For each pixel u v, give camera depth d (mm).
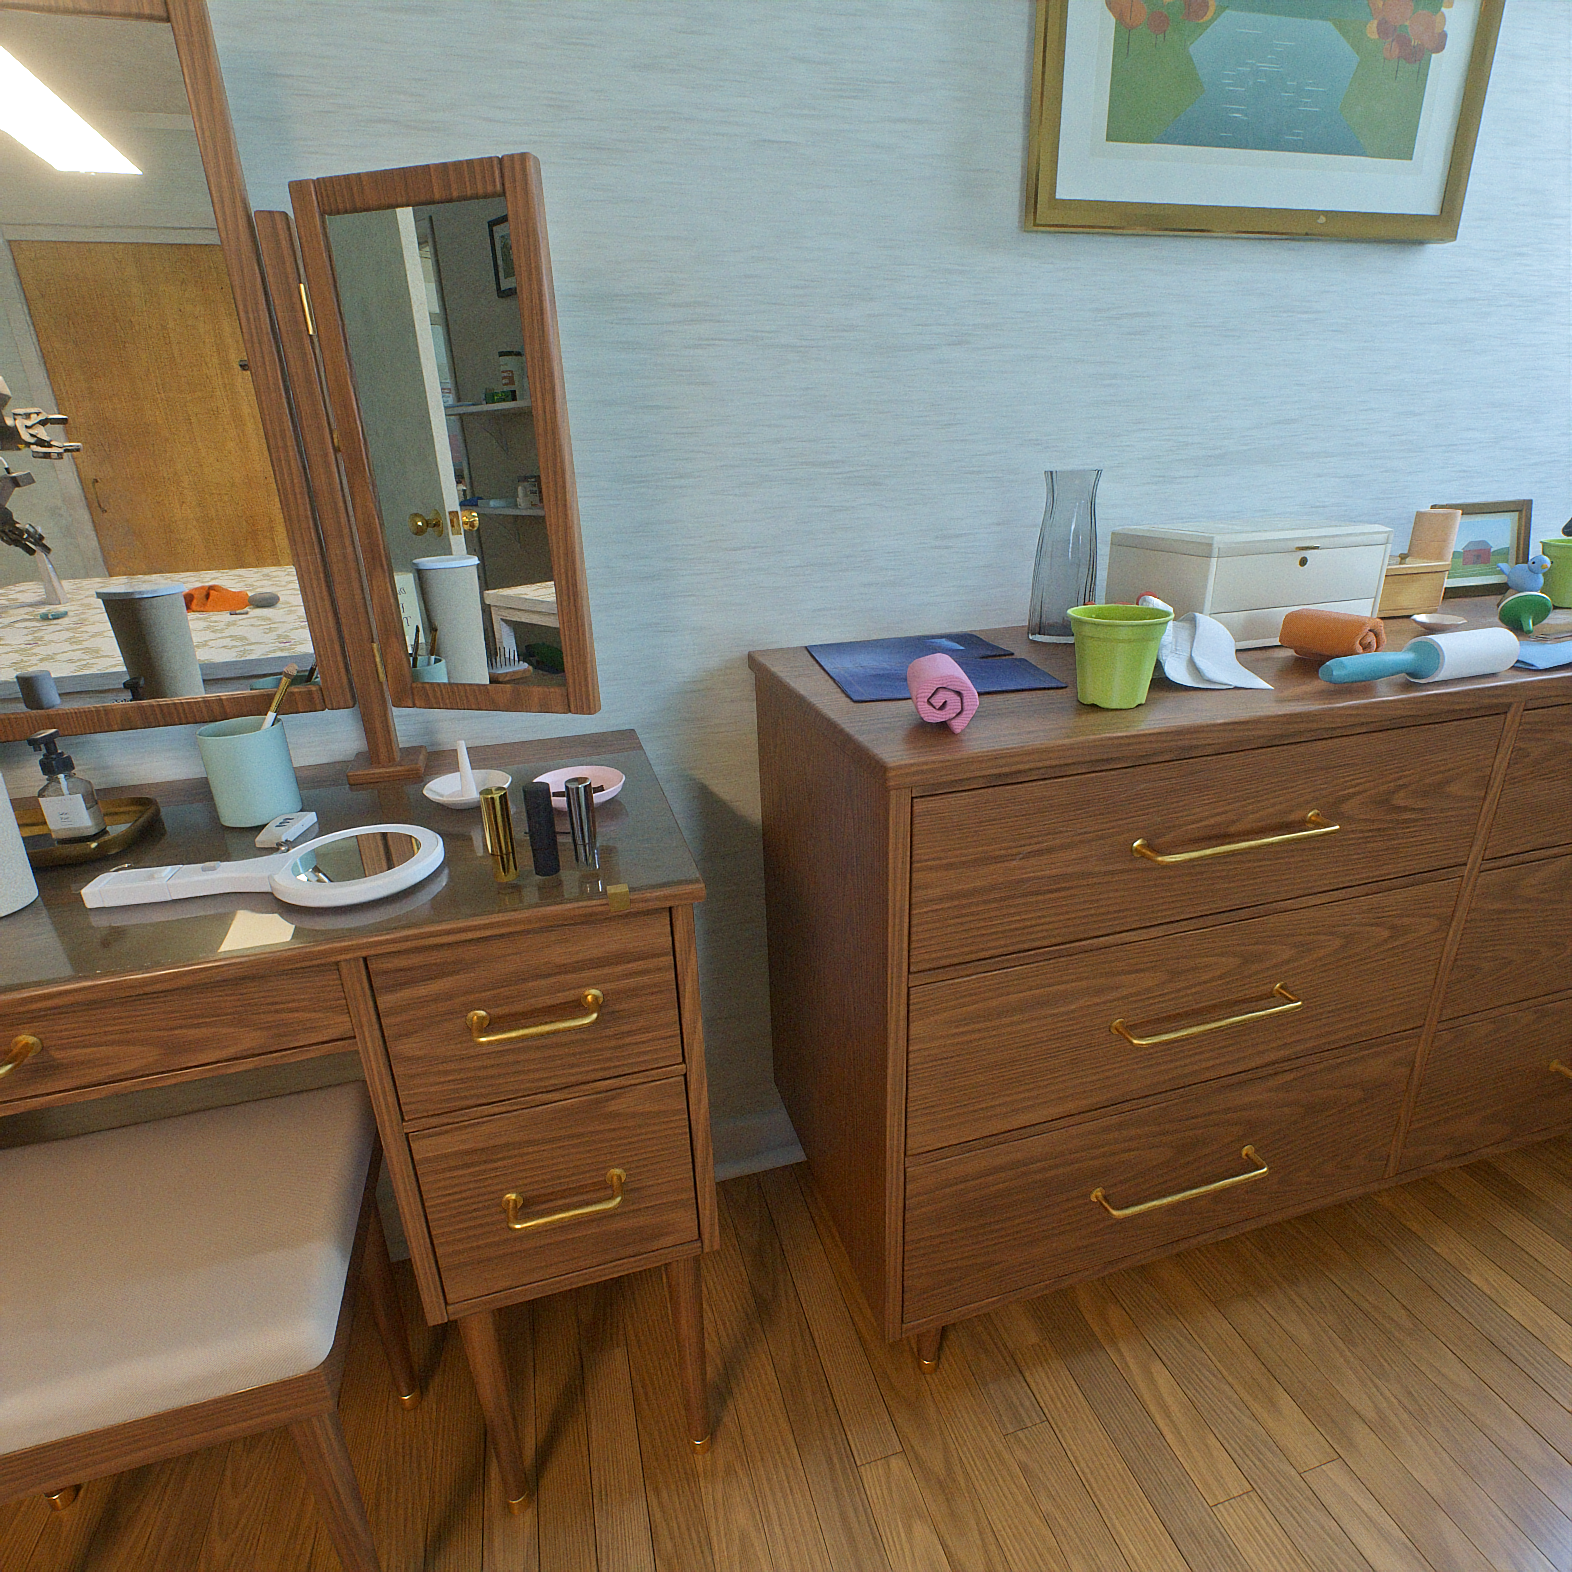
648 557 1058
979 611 1205
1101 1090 925
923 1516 936
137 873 711
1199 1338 1111
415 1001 688
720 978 1286
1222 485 1246
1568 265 1285
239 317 803
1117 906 845
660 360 990
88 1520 959
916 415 1091
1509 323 1290
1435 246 1214
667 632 1094
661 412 1008
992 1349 1106
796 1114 1243
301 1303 689
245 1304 689
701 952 1262
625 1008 744
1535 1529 908
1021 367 1108
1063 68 983
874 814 774
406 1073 707
